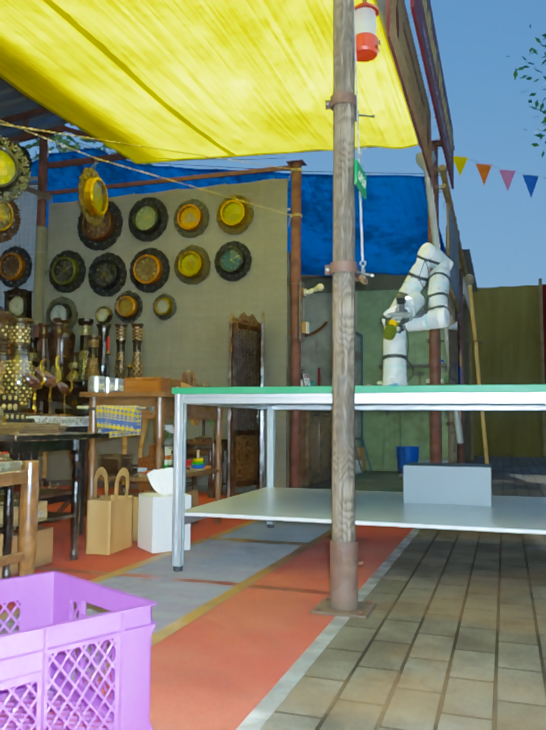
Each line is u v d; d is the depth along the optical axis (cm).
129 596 140.8
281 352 588.2
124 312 632.8
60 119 723.4
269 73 454.8
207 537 366.7
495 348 1321.7
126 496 335.5
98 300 649.1
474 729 138.5
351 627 206.9
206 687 159.7
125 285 641.2
